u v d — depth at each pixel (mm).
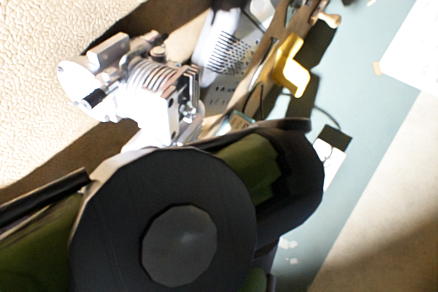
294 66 553
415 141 650
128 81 133
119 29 165
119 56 143
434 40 705
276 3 302
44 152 167
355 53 728
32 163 164
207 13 243
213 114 324
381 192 632
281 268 622
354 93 701
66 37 138
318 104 707
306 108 709
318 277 607
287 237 637
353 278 597
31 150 158
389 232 609
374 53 720
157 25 193
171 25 207
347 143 672
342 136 678
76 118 175
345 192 644
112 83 122
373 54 720
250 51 315
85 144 196
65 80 144
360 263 602
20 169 158
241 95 501
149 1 174
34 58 130
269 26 420
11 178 156
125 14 163
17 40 119
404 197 623
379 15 746
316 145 629
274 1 292
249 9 246
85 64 130
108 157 231
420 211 611
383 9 749
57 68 135
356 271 599
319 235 628
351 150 666
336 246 617
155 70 133
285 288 611
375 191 635
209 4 238
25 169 162
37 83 138
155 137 155
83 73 131
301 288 606
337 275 602
